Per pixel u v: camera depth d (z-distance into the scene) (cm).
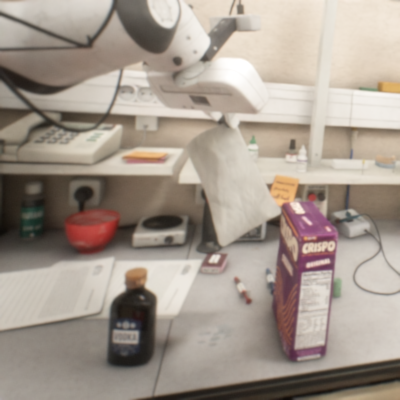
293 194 100.1
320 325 63.8
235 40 113.8
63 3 38.4
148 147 108.8
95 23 38.1
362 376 64.4
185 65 52.5
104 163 87.2
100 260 86.6
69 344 62.2
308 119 116.6
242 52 114.7
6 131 82.6
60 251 90.9
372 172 111.5
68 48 37.5
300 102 115.4
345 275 92.4
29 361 58.1
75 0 38.2
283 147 120.9
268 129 119.0
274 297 73.9
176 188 112.0
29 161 81.4
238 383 57.8
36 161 81.6
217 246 98.7
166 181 111.0
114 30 38.5
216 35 60.3
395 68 130.8
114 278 81.5
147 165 89.0
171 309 73.1
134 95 102.3
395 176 109.4
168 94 61.3
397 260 102.8
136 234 95.1
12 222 100.1
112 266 86.1
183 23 50.7
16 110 98.4
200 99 59.0
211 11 111.1
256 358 63.1
